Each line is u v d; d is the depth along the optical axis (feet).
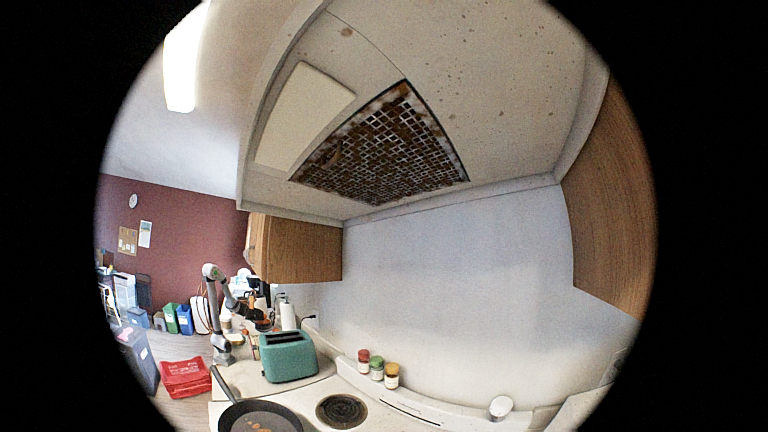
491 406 0.475
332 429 0.662
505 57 0.168
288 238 1.647
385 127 0.585
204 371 1.704
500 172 0.824
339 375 1.653
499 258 0.938
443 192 1.237
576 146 0.264
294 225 1.723
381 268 1.699
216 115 1.911
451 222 1.249
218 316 1.312
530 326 0.643
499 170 0.803
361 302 1.833
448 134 0.588
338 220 2.154
